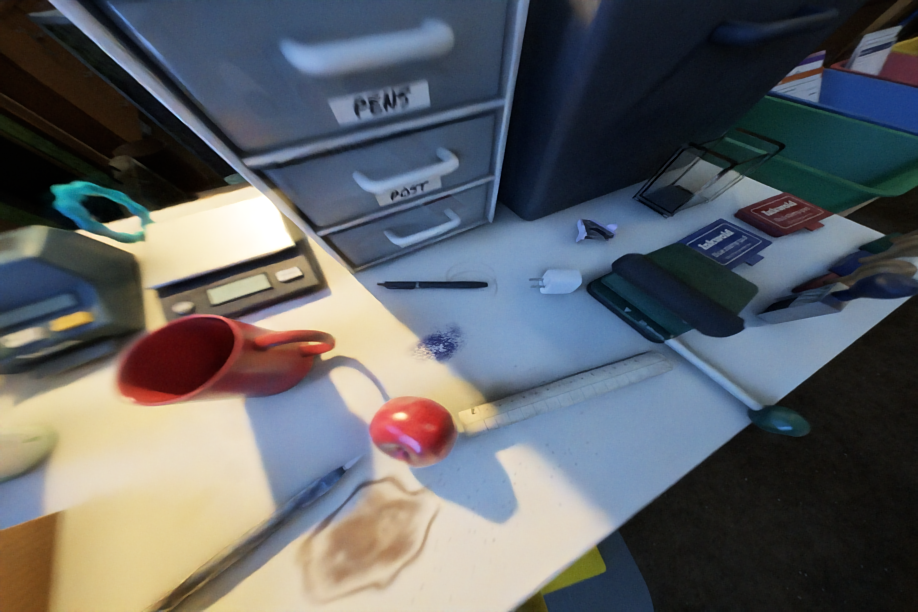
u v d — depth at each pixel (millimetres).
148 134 1945
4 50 1084
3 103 1033
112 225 380
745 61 251
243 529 190
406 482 204
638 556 661
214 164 1189
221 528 191
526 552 181
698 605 613
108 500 201
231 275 294
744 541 673
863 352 949
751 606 611
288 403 238
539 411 215
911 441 792
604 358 258
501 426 211
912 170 456
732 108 326
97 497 202
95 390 248
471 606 168
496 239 352
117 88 882
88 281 264
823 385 886
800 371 248
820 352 258
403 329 279
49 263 242
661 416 228
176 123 994
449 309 292
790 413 206
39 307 250
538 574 175
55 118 1263
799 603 613
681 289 194
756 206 362
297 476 208
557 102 214
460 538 186
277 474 208
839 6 238
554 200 340
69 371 258
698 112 298
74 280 258
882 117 610
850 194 390
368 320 286
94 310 254
